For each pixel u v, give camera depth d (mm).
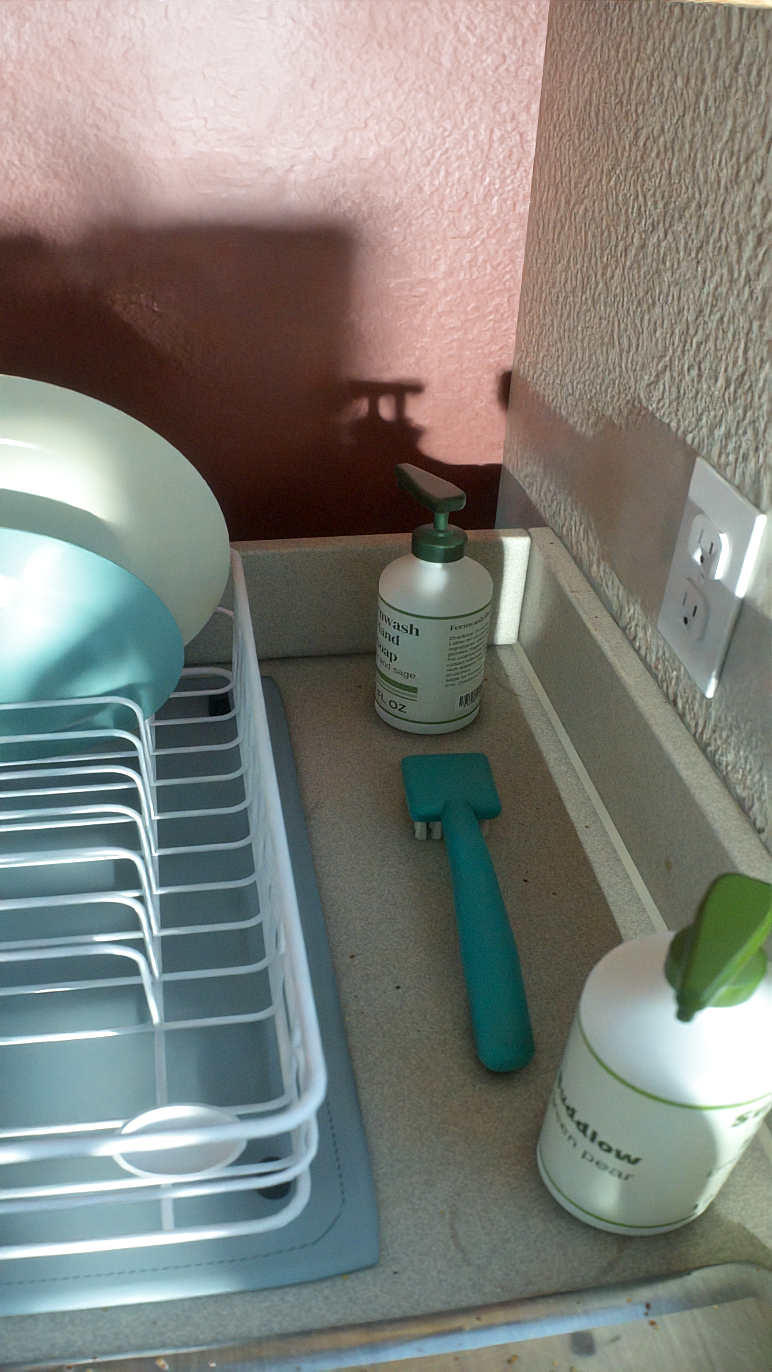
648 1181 387
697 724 557
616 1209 408
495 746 693
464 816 585
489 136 693
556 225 682
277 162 684
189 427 801
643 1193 394
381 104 669
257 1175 424
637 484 603
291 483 847
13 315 723
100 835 610
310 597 735
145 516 564
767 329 447
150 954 483
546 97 669
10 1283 396
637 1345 384
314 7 623
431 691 674
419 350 790
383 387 805
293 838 611
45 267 705
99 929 552
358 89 661
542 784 664
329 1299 400
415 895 584
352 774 666
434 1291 404
